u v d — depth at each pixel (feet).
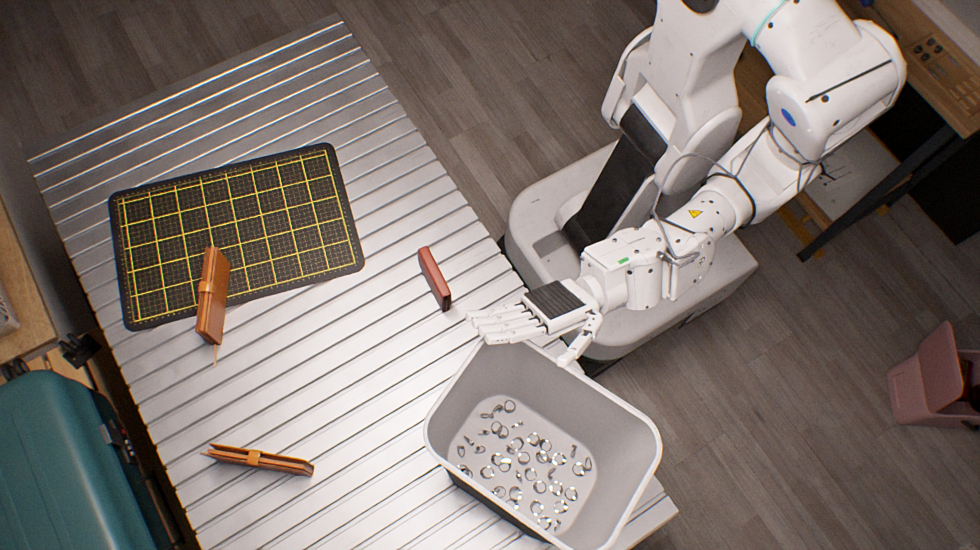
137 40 8.077
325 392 4.023
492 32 8.397
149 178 4.478
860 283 7.403
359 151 4.637
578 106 8.058
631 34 8.503
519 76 8.173
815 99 2.769
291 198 4.470
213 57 8.043
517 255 6.183
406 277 4.317
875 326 7.225
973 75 5.165
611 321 5.768
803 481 6.585
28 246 5.907
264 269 4.278
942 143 5.300
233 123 4.678
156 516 4.628
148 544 4.253
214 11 8.294
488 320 3.038
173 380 4.000
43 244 6.320
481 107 7.980
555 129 7.922
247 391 4.000
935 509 6.551
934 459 6.731
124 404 5.070
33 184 7.012
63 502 3.994
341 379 4.056
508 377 3.730
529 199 6.156
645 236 3.227
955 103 5.061
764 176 3.683
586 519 3.521
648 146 4.278
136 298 4.163
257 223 4.391
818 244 7.095
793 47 2.777
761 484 6.554
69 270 6.659
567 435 3.967
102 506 4.016
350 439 3.969
